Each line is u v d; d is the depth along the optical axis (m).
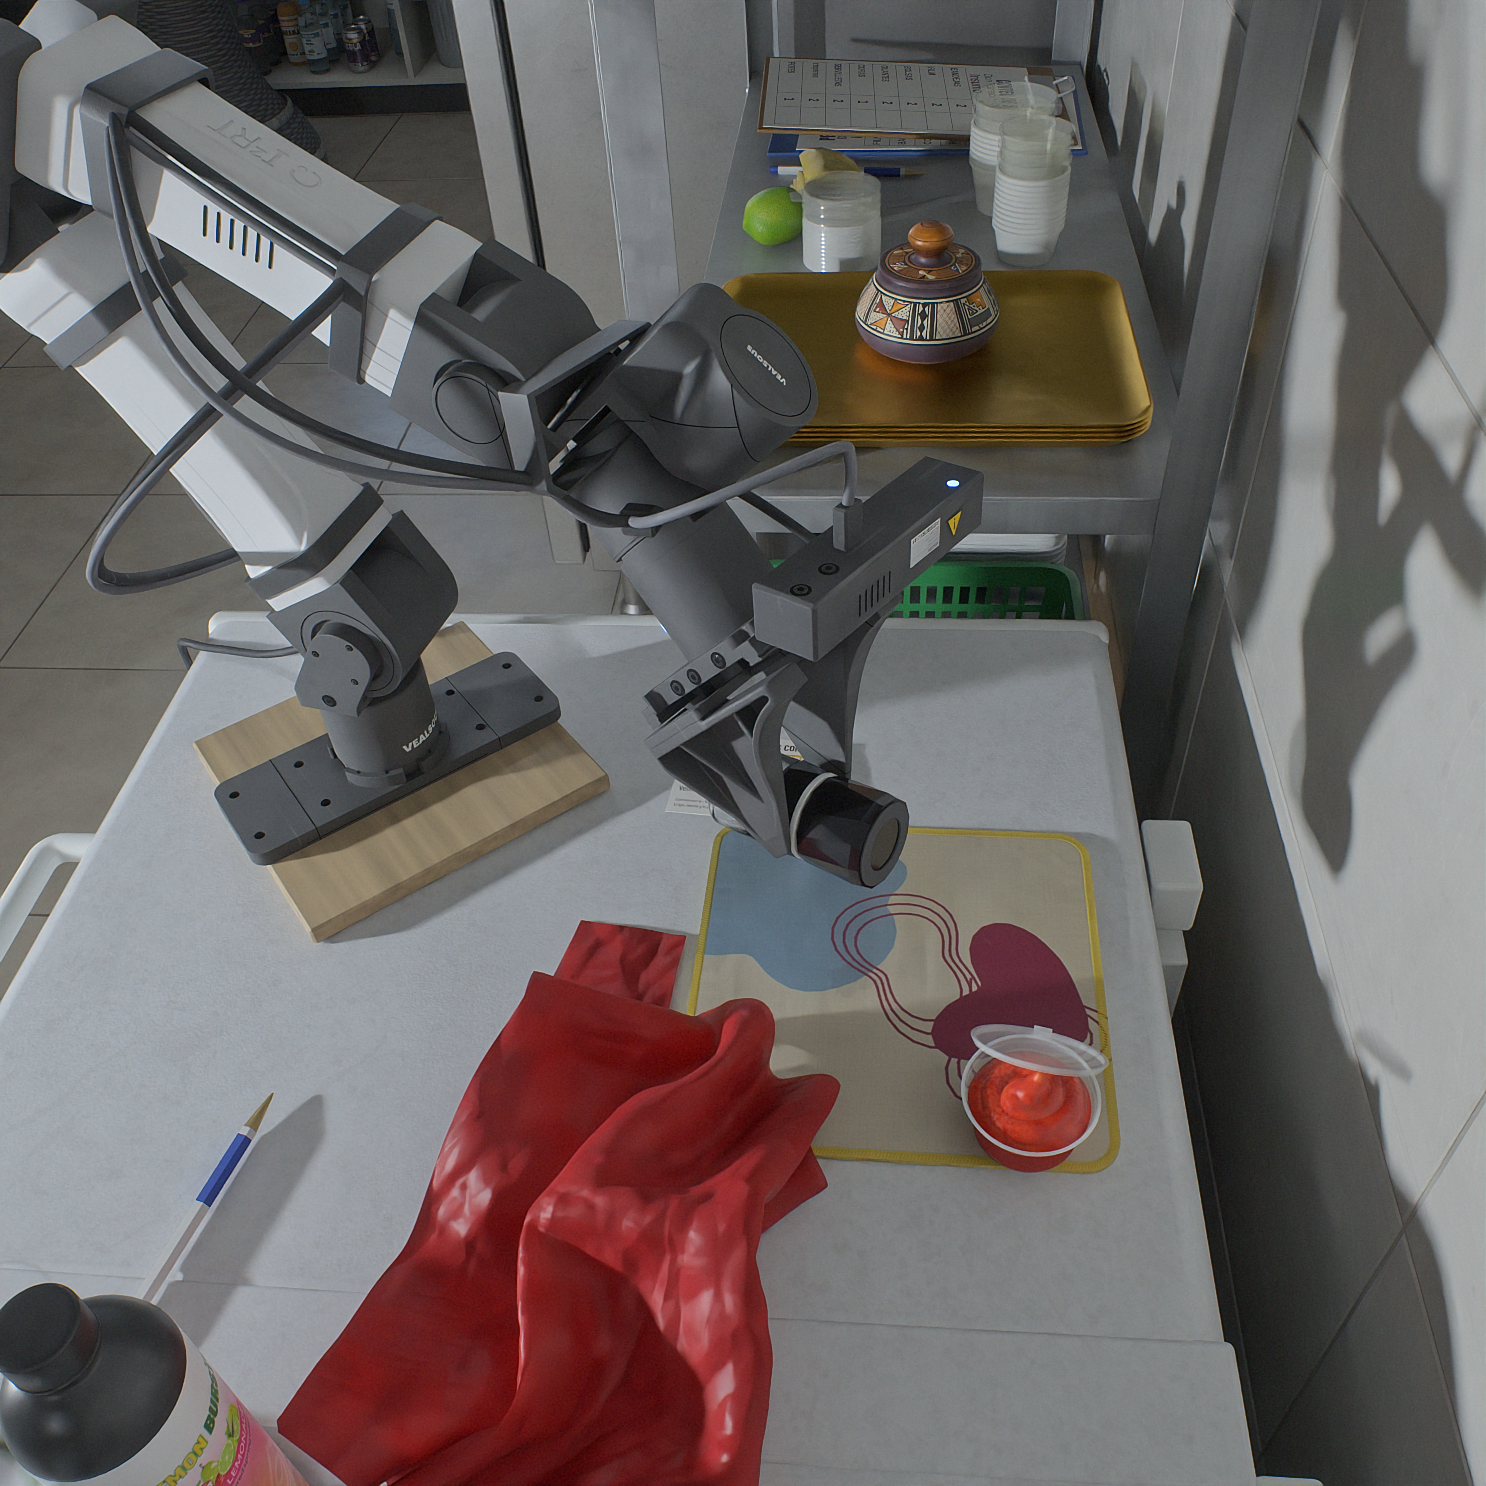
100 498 2.637
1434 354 0.569
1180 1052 1.009
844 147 1.361
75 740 2.128
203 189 0.526
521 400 0.539
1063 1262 0.579
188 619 2.340
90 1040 0.687
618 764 0.813
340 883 0.738
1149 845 0.758
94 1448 0.374
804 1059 0.655
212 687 0.884
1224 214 0.762
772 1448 0.531
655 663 0.879
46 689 2.222
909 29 1.567
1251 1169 0.816
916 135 1.336
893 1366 0.551
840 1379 0.549
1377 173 0.636
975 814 0.770
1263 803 0.808
